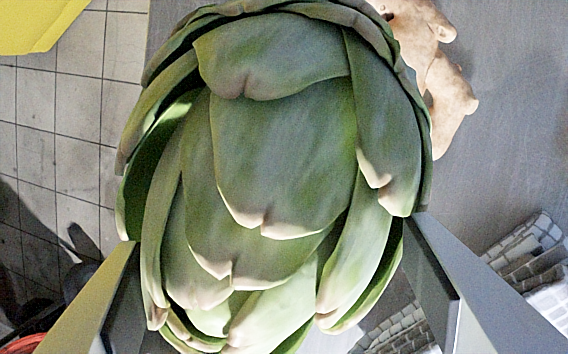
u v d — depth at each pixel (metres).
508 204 0.305
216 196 0.085
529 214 0.301
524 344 0.067
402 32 0.275
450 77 0.281
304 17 0.113
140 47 1.325
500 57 0.287
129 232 0.121
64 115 1.479
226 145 0.088
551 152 0.288
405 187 0.096
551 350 0.065
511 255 0.283
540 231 0.283
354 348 0.347
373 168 0.090
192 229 0.082
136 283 0.099
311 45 0.100
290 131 0.091
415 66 0.277
